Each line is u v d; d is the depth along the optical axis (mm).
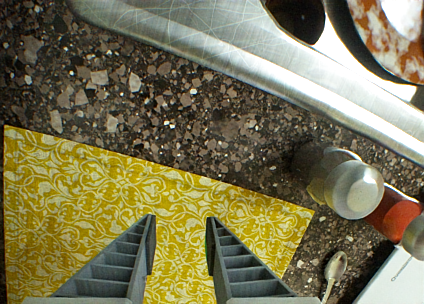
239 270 112
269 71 186
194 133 204
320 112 207
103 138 194
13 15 143
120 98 182
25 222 213
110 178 209
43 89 169
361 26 294
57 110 178
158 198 224
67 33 155
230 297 96
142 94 183
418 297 316
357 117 212
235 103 197
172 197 225
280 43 178
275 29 173
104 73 172
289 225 257
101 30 158
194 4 158
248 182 231
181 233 243
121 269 103
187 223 240
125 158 203
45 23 150
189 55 173
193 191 226
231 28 169
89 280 94
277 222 254
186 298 281
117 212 224
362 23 293
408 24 308
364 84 201
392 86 354
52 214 214
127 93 181
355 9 283
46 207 210
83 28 156
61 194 208
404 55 323
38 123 180
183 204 230
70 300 80
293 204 247
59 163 196
